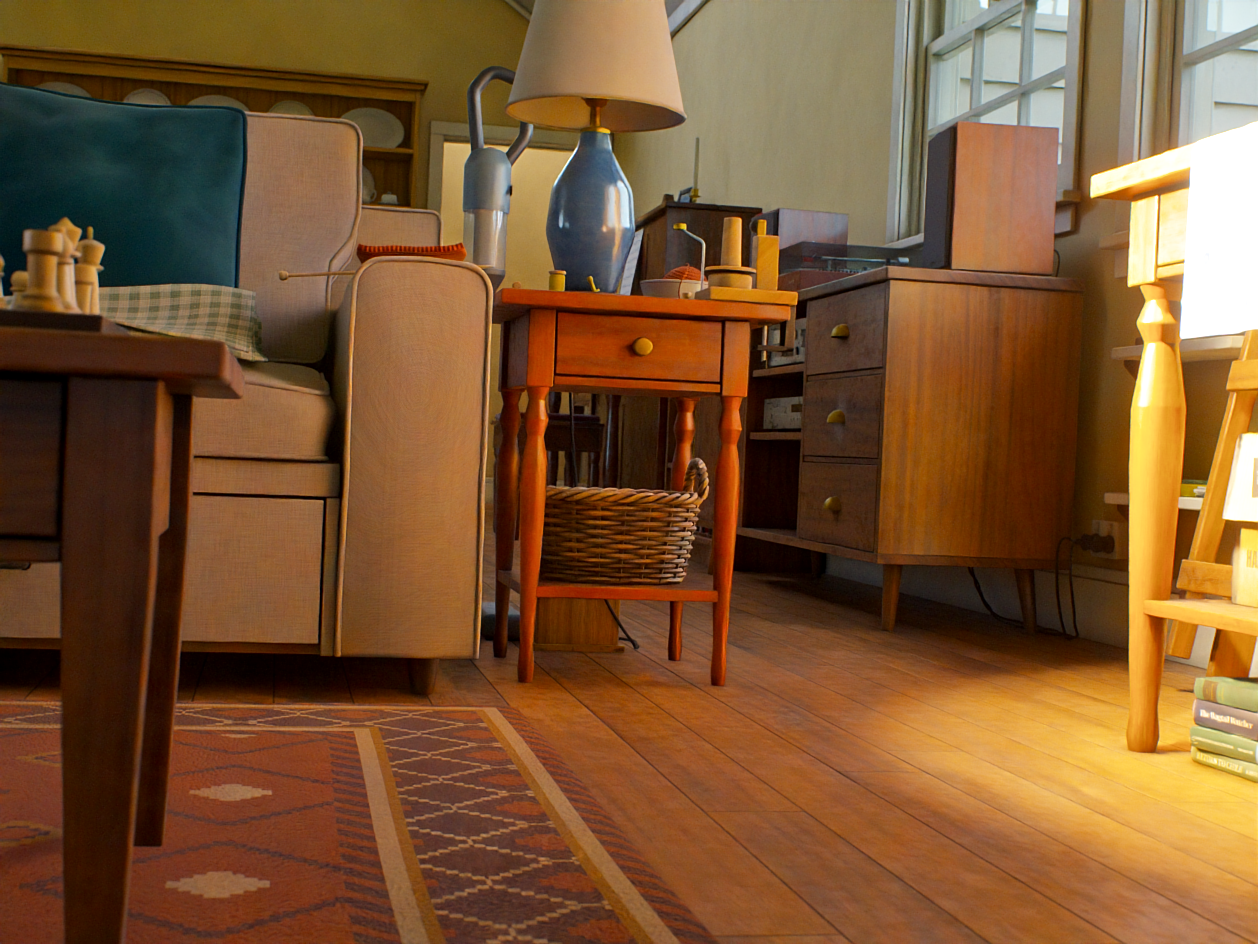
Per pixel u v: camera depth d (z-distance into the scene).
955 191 3.700
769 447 4.733
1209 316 1.979
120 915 1.059
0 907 1.272
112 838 1.055
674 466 3.007
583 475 9.605
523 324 2.761
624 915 1.326
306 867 1.431
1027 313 3.706
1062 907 1.432
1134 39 3.637
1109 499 3.380
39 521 1.039
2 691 2.338
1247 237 1.914
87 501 1.042
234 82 8.850
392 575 2.392
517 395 2.944
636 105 3.000
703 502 5.151
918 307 3.656
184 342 1.013
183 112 2.907
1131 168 2.197
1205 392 3.330
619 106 3.012
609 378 2.662
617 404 6.307
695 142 7.111
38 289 1.105
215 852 1.468
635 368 2.666
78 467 1.040
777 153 6.330
